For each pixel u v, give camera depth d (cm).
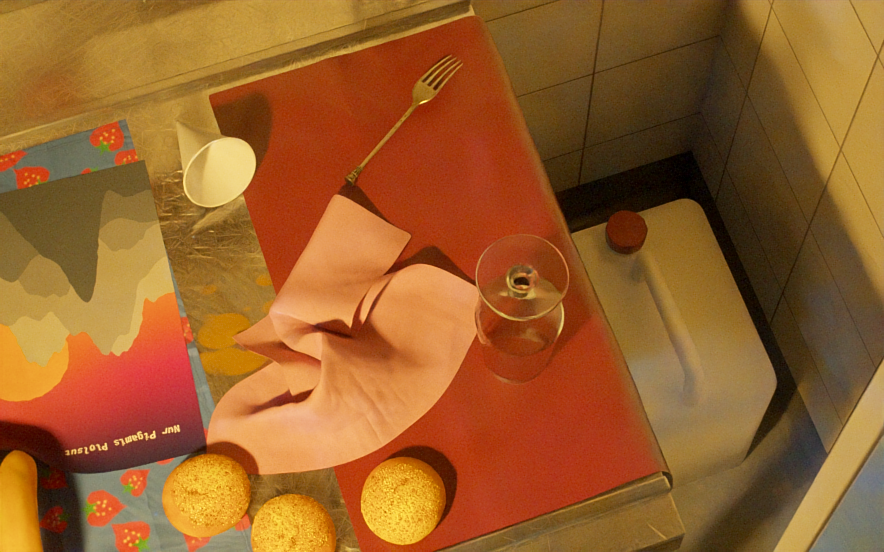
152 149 173.5
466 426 161.8
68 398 163.2
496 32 217.2
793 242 233.4
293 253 169.0
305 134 174.0
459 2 178.7
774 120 226.3
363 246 168.1
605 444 161.0
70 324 166.1
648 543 157.9
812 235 225.5
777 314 249.1
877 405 86.5
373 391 160.2
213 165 172.6
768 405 258.8
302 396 161.3
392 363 162.0
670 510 159.1
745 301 261.2
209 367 164.5
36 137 174.0
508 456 161.0
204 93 176.0
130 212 170.7
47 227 170.0
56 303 166.9
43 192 171.5
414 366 163.1
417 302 166.4
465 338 165.4
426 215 170.6
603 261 233.6
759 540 250.9
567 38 224.2
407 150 173.3
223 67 175.7
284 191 171.6
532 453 161.2
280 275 168.0
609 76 236.7
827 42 201.5
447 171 172.4
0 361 164.6
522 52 223.5
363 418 160.2
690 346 220.7
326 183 171.9
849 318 221.7
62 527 158.4
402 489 156.0
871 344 217.0
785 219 233.7
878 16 185.9
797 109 217.1
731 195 253.0
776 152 229.2
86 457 160.7
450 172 172.3
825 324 231.0
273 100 175.5
